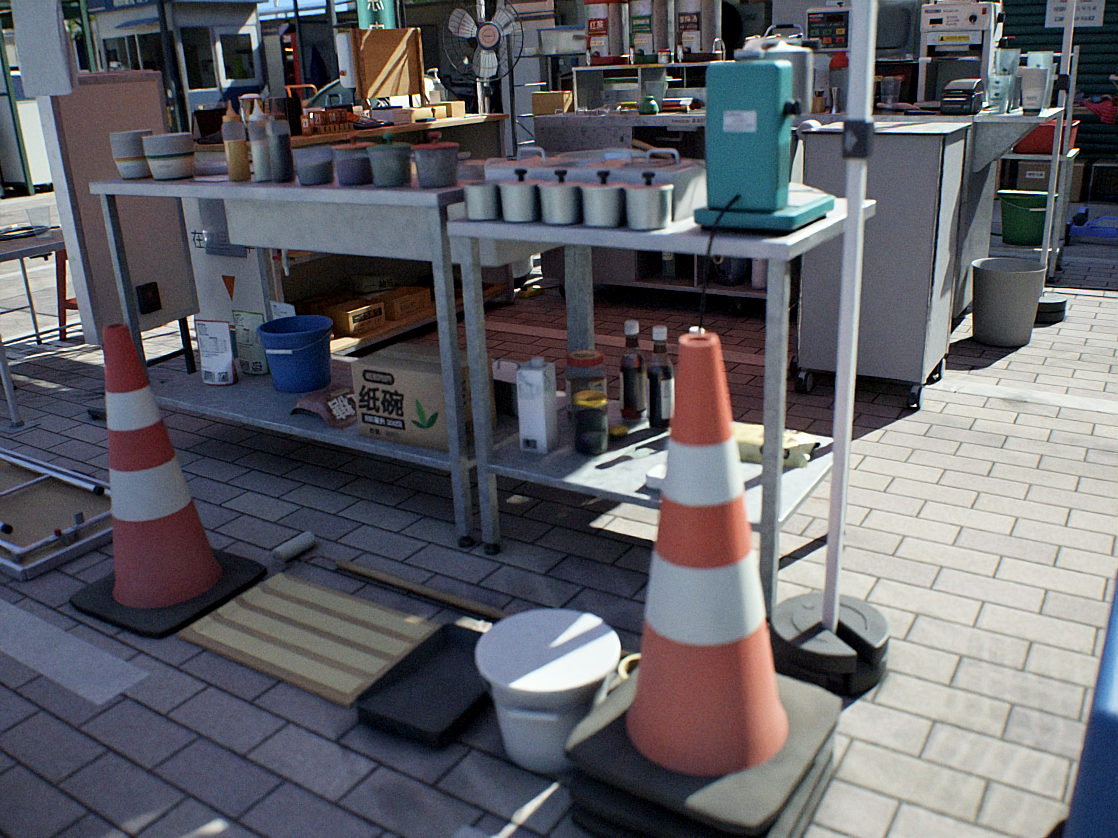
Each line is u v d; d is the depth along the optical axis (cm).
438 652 193.2
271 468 289.4
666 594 134.6
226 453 302.6
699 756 137.1
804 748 140.3
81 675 190.9
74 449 311.6
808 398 327.0
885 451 281.2
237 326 304.7
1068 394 319.7
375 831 148.7
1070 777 151.8
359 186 223.4
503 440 242.9
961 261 364.7
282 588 218.6
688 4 427.0
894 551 225.1
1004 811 145.9
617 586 216.1
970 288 390.4
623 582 217.7
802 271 318.3
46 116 293.4
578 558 229.1
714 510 129.4
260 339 300.8
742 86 166.8
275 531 249.3
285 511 260.5
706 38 431.1
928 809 147.4
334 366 310.2
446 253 212.5
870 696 174.8
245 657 193.3
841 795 151.5
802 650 174.4
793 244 168.3
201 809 154.3
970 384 333.2
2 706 181.8
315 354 283.3
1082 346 369.7
